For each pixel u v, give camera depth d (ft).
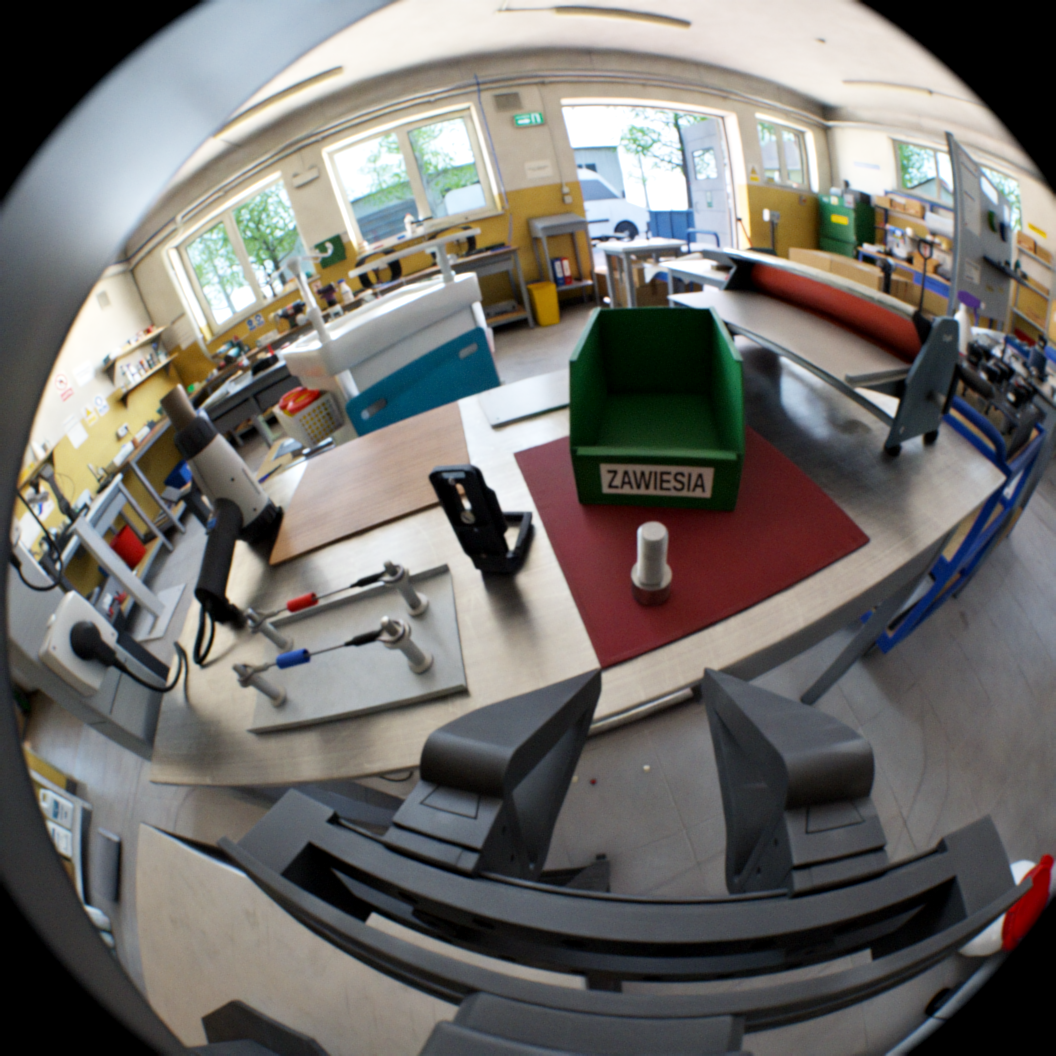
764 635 0.808
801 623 0.797
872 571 0.819
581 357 1.142
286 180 7.297
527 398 1.809
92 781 3.133
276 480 1.955
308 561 1.361
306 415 3.247
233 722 0.915
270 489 1.898
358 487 1.606
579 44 4.910
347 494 1.590
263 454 10.222
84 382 5.421
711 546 1.005
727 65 4.964
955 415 1.429
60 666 0.532
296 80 3.384
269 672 1.018
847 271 6.846
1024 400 0.798
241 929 0.449
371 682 0.939
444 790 0.221
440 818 0.197
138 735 0.854
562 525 1.180
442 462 1.575
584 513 1.195
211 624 1.128
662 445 1.330
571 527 1.166
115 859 2.026
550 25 3.677
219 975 0.306
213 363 10.812
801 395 1.462
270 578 1.349
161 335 9.008
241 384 5.486
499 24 3.448
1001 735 1.554
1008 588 2.489
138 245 5.994
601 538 1.111
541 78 6.400
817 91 4.438
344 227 9.327
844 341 1.105
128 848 2.360
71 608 0.632
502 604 1.044
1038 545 2.459
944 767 1.823
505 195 9.761
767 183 9.854
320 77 3.720
